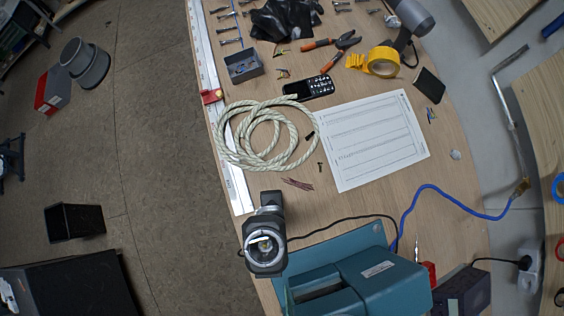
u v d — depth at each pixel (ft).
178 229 4.513
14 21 3.357
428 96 1.884
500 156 1.411
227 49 2.010
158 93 5.127
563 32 0.437
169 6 5.733
